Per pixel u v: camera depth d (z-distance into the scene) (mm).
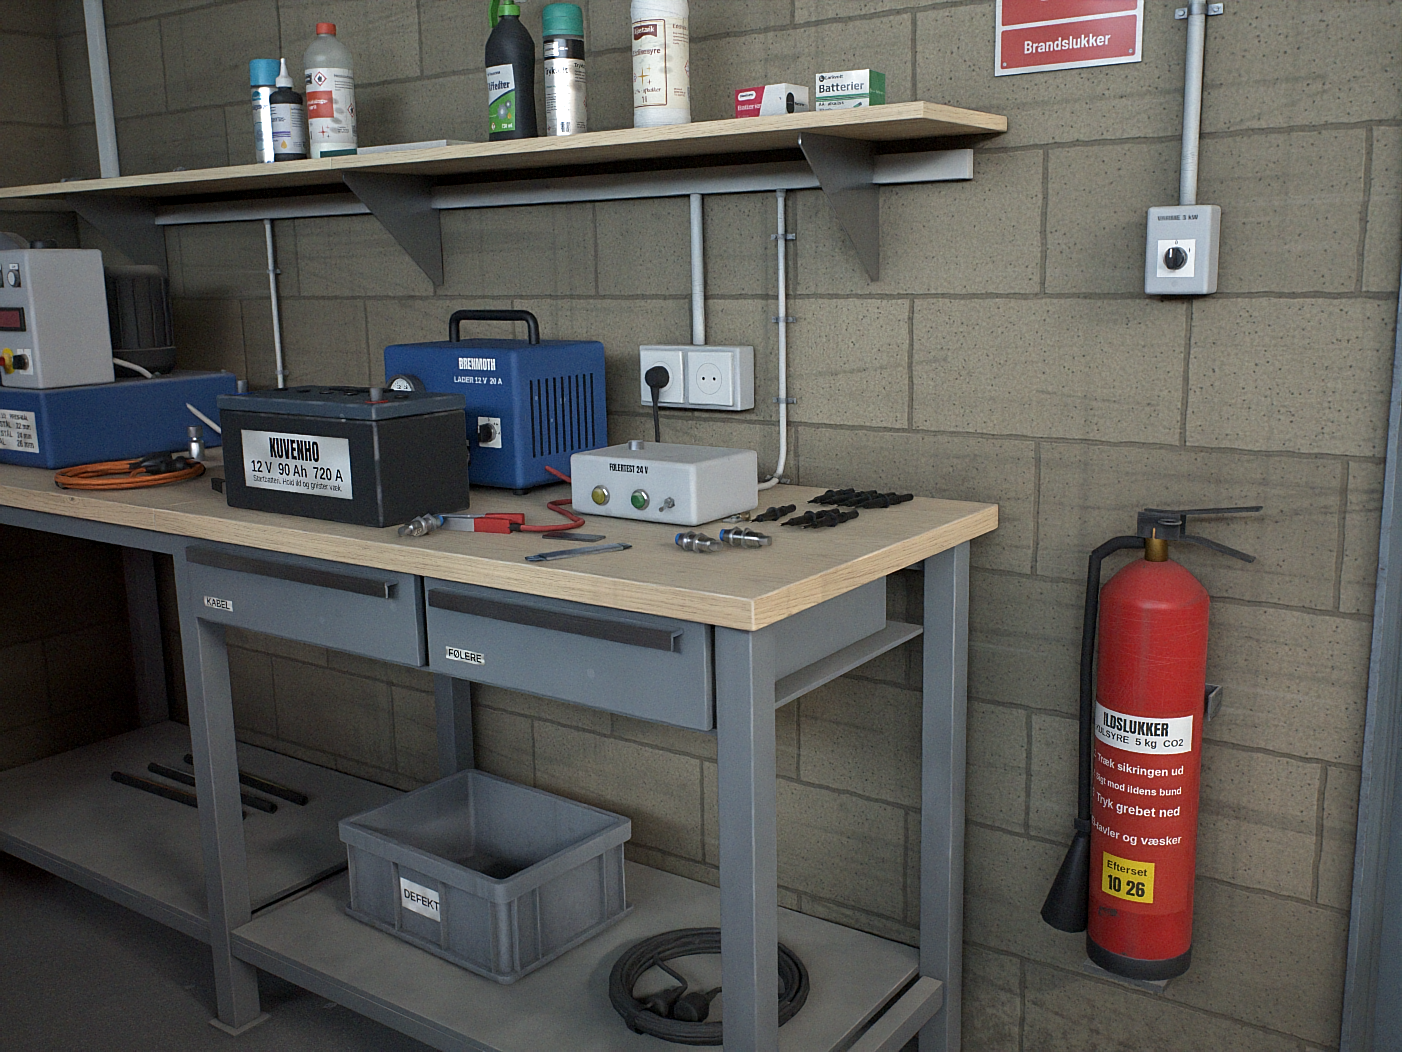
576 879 2123
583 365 2154
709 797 2356
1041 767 1975
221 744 2164
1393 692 1791
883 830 2155
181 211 2919
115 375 2691
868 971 2043
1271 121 1648
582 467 1888
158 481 2238
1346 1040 1772
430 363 2131
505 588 1636
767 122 1758
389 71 2511
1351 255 1621
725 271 2150
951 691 1946
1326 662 1717
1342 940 1765
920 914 2042
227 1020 2253
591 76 2240
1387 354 1617
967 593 1952
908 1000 1987
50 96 3116
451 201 2445
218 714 2154
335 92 2356
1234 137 1675
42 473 2436
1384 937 1946
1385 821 1848
